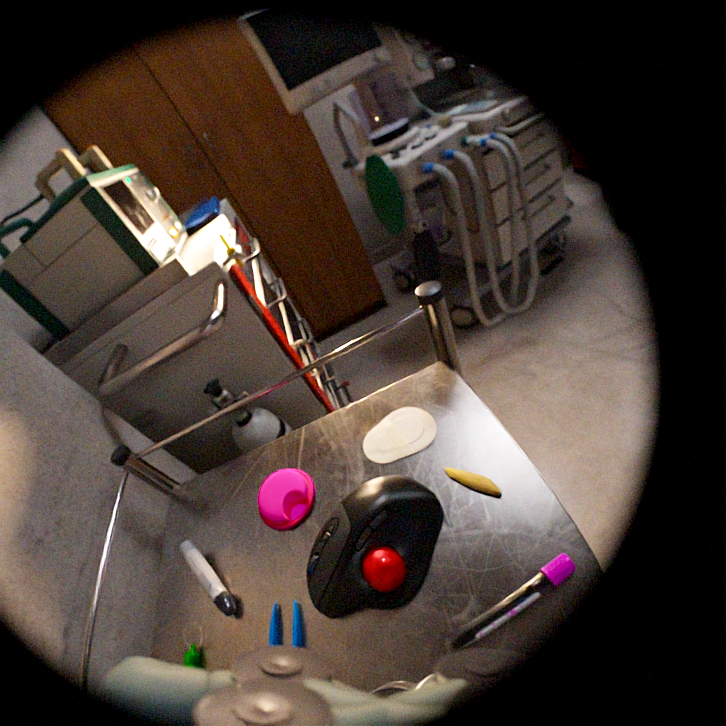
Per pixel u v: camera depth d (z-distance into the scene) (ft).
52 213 1.498
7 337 1.343
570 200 5.417
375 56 3.009
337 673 0.739
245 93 3.830
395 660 0.701
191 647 0.934
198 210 2.948
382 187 2.924
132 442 1.790
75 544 1.207
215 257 1.738
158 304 1.817
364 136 2.655
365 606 0.813
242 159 4.343
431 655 0.672
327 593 0.826
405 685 0.608
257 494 1.264
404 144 2.997
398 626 0.751
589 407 3.174
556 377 3.601
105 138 3.914
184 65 3.514
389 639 0.740
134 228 1.669
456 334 4.859
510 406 3.695
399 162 3.018
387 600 0.779
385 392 1.282
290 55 2.779
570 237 4.889
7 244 2.314
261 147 4.275
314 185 4.676
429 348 4.954
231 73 3.656
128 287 1.807
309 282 5.642
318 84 3.009
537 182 3.797
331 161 5.931
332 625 0.827
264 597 0.973
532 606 0.632
